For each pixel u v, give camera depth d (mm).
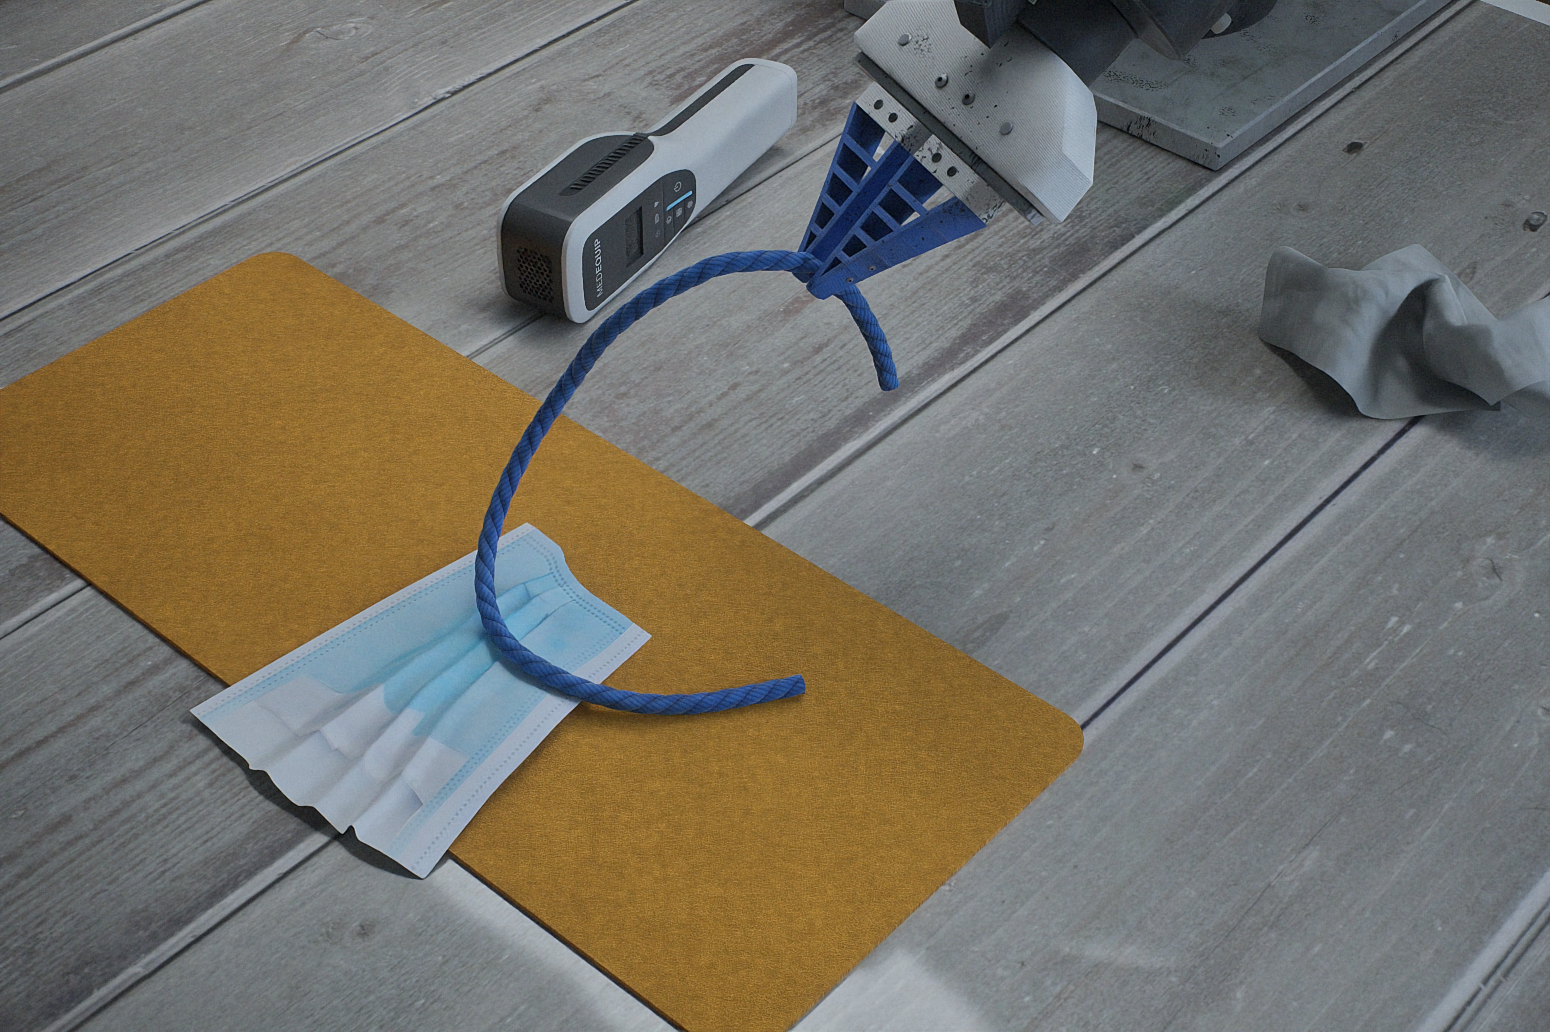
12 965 871
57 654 999
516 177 1297
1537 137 1346
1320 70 1366
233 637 1005
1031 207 897
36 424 1116
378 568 1041
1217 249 1252
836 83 1381
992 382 1158
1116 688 994
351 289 1206
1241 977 876
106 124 1333
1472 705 989
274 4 1445
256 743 956
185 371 1150
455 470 1095
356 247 1241
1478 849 927
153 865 910
